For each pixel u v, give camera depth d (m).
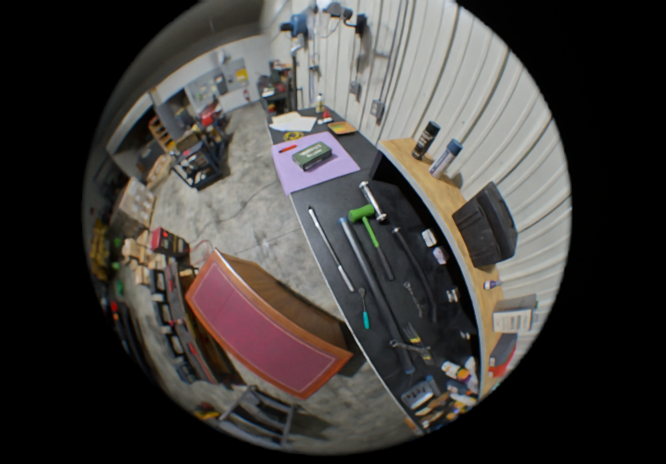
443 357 0.280
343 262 0.588
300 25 0.557
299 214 0.689
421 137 0.450
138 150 1.934
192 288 0.616
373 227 0.669
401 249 0.617
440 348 0.324
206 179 1.828
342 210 0.707
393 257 0.599
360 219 0.687
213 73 2.014
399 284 0.537
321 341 0.570
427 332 0.397
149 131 2.467
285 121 1.139
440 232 0.660
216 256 0.763
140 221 1.131
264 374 0.397
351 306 0.497
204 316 0.536
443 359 0.272
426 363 0.285
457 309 0.427
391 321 0.417
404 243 0.594
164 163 2.130
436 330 0.392
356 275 0.561
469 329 0.248
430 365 0.275
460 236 0.367
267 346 0.521
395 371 0.303
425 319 0.437
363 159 0.895
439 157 0.428
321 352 0.530
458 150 0.333
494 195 0.220
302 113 1.231
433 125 0.368
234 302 0.636
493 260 0.213
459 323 0.344
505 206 0.192
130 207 0.836
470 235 0.320
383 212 0.650
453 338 0.335
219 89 2.660
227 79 2.516
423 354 0.298
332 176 0.808
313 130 1.053
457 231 0.377
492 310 0.188
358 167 0.854
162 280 0.725
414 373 0.270
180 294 0.774
